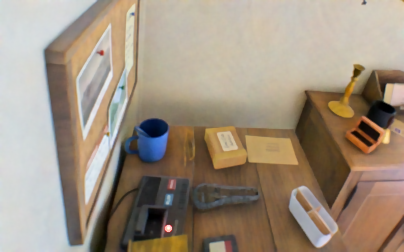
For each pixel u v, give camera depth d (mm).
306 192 717
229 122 1190
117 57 517
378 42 1142
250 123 1217
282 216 695
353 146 893
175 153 798
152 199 633
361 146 884
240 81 1099
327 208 745
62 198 359
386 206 1019
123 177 695
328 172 985
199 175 750
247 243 618
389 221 1079
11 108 224
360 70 973
